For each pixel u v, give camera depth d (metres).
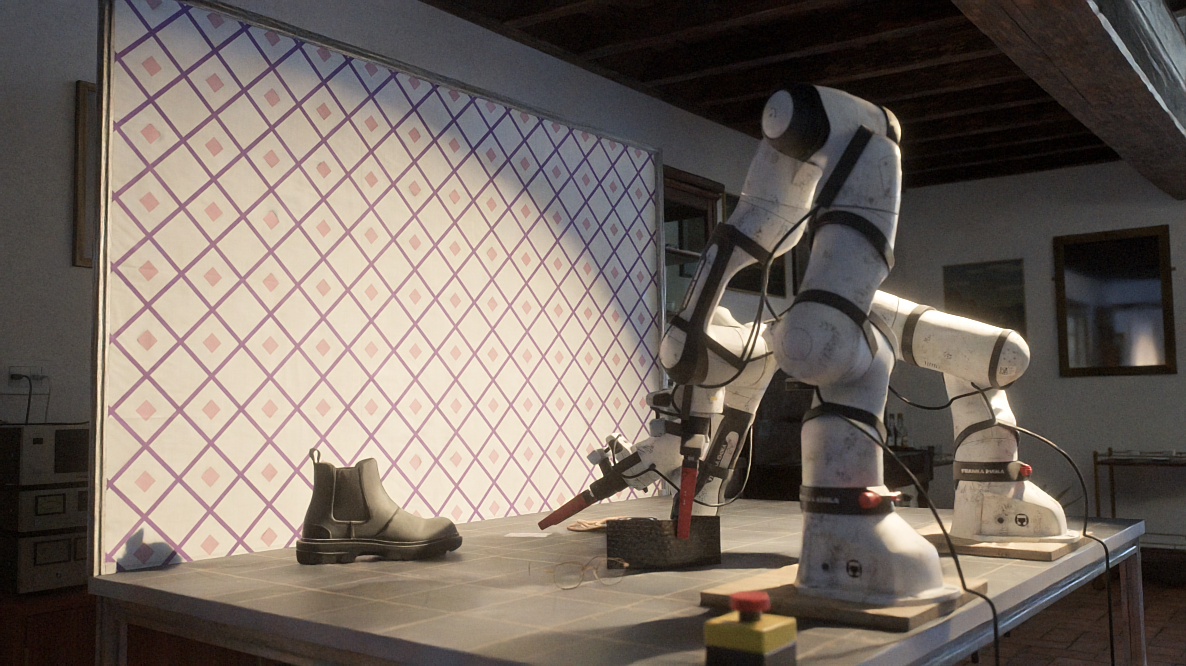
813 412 1.407
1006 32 2.728
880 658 1.088
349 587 1.543
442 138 2.401
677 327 1.556
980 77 4.181
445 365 2.366
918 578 1.280
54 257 2.295
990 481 1.833
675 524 1.669
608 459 2.101
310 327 2.077
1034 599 1.582
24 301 2.238
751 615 1.002
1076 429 6.002
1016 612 1.529
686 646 1.133
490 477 2.461
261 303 1.990
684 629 1.218
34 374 2.231
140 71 1.823
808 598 1.307
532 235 2.634
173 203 1.858
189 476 1.851
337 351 2.127
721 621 1.012
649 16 3.658
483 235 2.491
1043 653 4.135
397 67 2.278
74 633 1.849
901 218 6.679
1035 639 4.377
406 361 2.273
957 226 6.490
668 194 3.781
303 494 2.040
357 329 2.171
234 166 1.961
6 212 2.219
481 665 1.109
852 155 1.358
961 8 2.559
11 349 2.211
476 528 2.267
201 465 1.871
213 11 1.937
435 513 2.315
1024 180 6.251
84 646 1.862
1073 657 4.063
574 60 3.873
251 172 1.990
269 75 2.035
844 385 1.408
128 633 1.929
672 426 1.698
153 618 1.592
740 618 1.008
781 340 1.334
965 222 6.460
